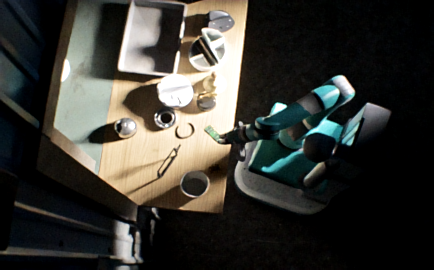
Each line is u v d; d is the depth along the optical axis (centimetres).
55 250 129.6
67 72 244.9
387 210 328.3
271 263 322.9
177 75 240.0
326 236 325.7
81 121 242.1
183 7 249.2
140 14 251.0
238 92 342.6
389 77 344.0
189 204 235.0
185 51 247.8
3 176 63.5
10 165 96.2
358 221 327.2
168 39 248.6
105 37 249.4
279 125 195.3
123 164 238.4
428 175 332.1
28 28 96.9
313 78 344.1
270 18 351.8
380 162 333.8
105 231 182.8
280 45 348.3
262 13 352.5
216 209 234.5
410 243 324.4
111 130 241.2
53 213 125.6
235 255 323.9
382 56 346.7
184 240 325.8
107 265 180.4
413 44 348.1
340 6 353.2
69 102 243.7
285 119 195.6
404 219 327.1
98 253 177.0
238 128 205.6
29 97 102.9
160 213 328.9
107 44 248.7
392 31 349.9
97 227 171.8
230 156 335.1
